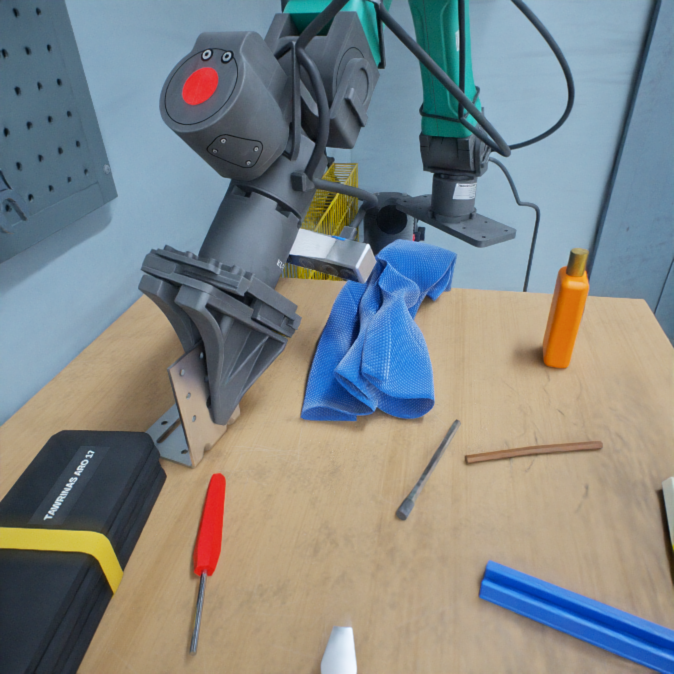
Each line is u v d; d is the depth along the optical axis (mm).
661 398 422
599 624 270
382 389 396
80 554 271
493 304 559
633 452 374
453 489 351
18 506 299
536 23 487
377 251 1258
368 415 417
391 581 297
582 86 1575
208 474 370
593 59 1533
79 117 467
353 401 424
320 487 356
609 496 342
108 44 524
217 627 279
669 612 278
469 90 619
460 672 256
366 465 372
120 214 565
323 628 276
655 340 492
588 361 467
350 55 354
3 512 296
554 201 1770
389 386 404
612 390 432
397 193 1274
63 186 454
